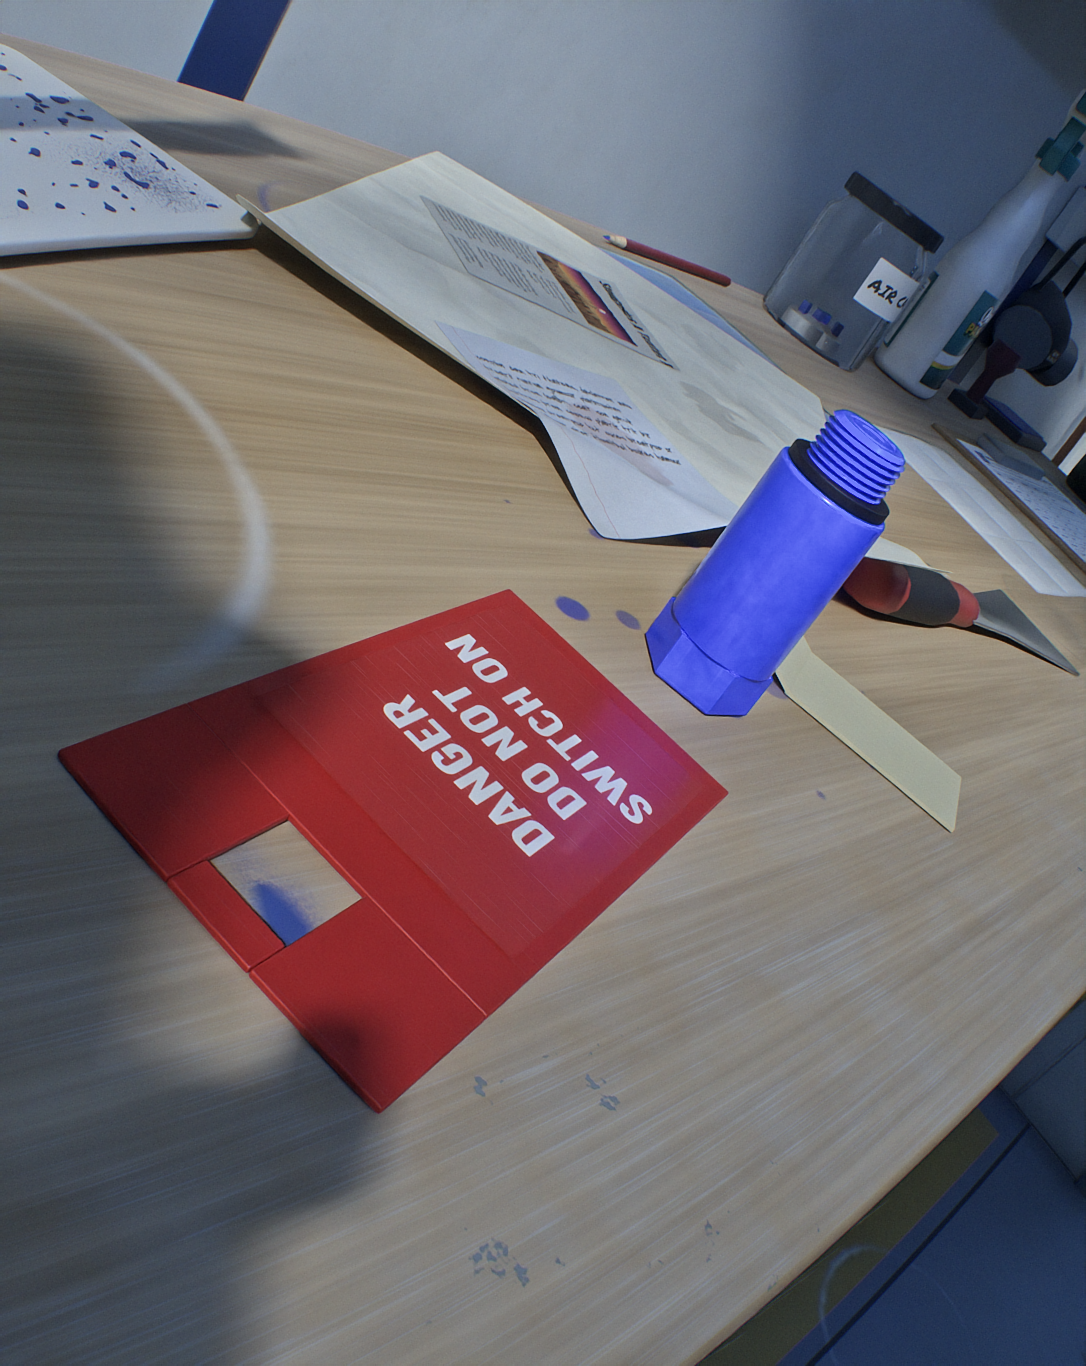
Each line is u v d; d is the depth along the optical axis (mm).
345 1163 143
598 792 232
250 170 420
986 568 586
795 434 557
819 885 257
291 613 224
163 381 264
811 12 764
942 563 538
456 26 616
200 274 321
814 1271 1400
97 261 292
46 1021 134
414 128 654
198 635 204
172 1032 143
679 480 401
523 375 398
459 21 614
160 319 287
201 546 224
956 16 853
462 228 508
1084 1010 1845
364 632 233
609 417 413
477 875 194
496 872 197
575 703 252
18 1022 131
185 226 321
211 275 325
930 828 312
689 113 774
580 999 189
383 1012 162
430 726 218
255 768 184
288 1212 133
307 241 384
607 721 254
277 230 342
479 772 215
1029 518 786
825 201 939
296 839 181
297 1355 120
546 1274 146
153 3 503
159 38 518
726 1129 184
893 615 414
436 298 412
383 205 471
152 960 149
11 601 183
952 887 293
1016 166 1075
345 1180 141
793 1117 195
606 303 543
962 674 429
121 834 162
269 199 404
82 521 209
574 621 286
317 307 349
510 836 207
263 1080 145
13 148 300
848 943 246
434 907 184
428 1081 160
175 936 154
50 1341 106
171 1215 124
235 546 231
